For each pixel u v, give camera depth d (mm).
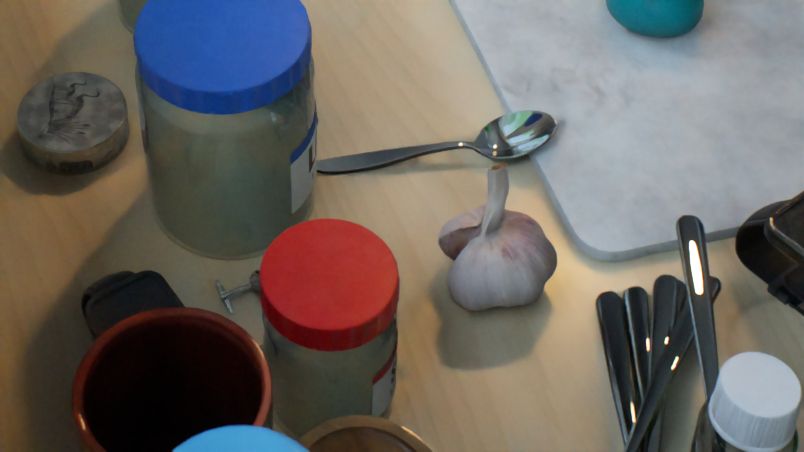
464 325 814
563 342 805
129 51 962
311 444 663
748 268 826
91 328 765
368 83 934
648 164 871
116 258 853
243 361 700
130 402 731
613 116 896
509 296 796
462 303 803
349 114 918
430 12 973
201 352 717
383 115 916
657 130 888
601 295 818
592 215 848
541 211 863
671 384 787
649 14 916
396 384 792
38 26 980
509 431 772
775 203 811
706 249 770
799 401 676
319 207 871
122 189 886
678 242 776
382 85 932
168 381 733
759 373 686
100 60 957
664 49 930
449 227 820
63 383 801
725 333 806
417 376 795
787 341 801
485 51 935
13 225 872
